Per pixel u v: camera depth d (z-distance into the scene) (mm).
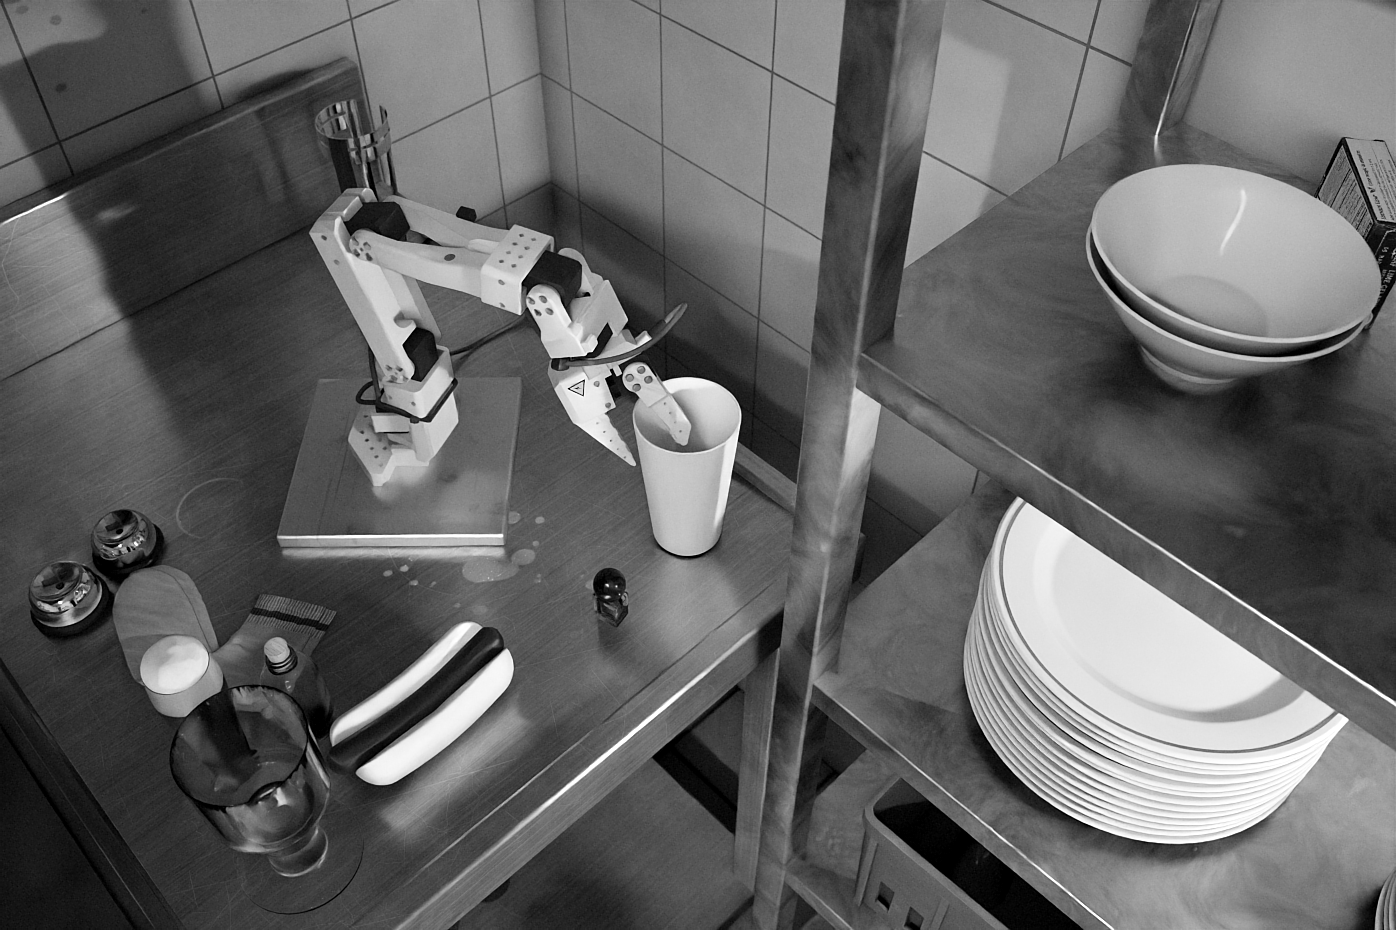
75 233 1084
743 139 1213
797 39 1086
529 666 913
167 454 1051
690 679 893
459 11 1283
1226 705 777
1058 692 767
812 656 901
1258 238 679
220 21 1097
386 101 1280
